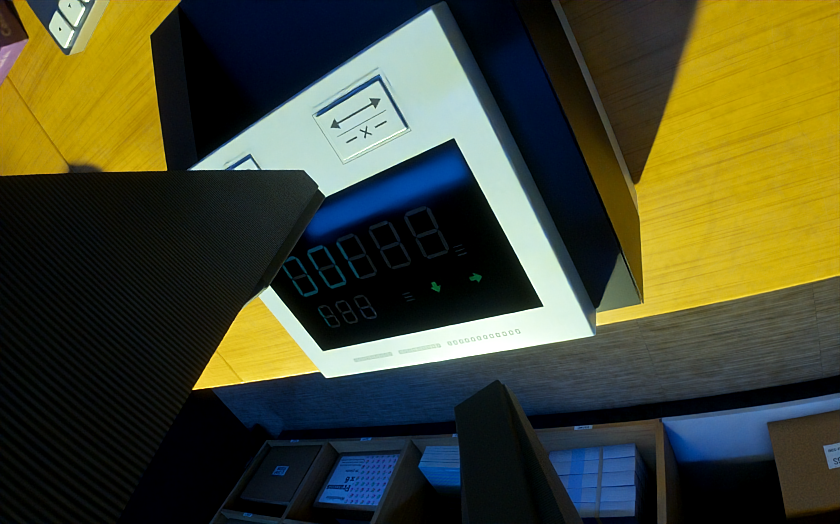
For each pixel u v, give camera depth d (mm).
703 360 1283
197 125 156
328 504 1817
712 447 1296
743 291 185
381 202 124
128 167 278
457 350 147
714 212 172
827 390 1138
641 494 1309
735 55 142
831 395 1075
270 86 168
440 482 1734
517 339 136
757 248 173
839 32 125
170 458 1889
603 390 1478
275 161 128
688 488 1429
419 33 96
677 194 174
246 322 324
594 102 146
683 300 197
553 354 1467
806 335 1125
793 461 1046
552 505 60
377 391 1913
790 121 146
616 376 1427
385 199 123
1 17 234
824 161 148
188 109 156
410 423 1959
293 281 155
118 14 218
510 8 96
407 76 102
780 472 1045
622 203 138
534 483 65
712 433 1267
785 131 148
